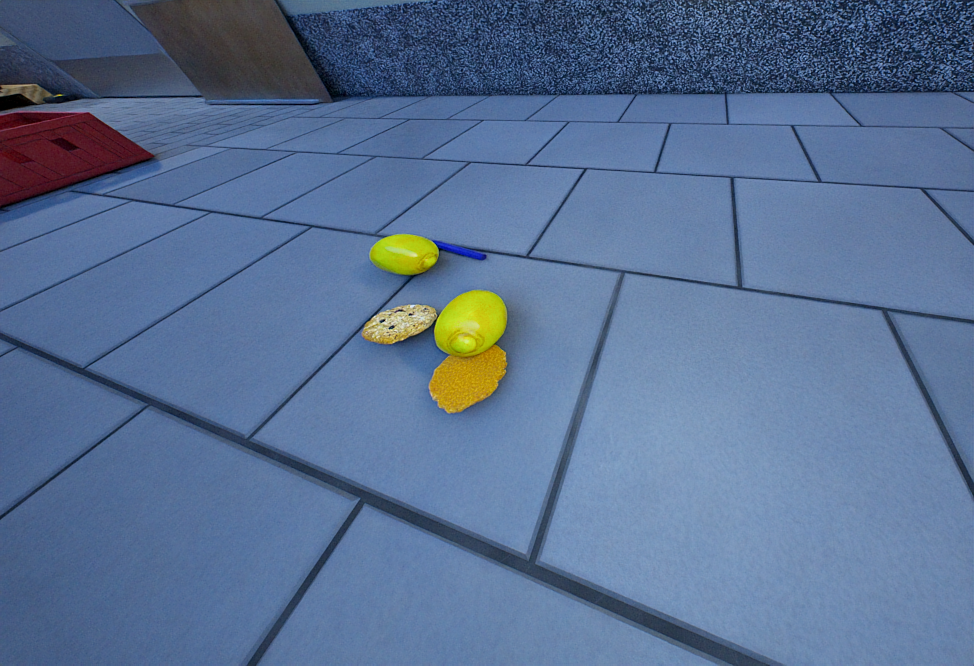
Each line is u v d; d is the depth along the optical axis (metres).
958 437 0.259
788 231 0.479
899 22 0.814
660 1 0.908
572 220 0.548
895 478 0.242
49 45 1.810
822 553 0.214
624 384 0.316
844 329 0.343
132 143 0.958
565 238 0.510
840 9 0.823
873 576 0.204
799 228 0.483
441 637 0.199
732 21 0.902
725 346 0.339
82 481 0.286
